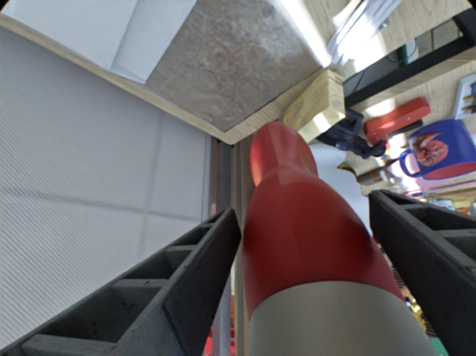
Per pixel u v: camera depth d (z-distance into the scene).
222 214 0.078
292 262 0.061
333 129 0.376
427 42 1.010
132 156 0.406
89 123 0.364
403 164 0.493
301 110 0.349
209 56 0.302
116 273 0.335
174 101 0.386
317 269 0.058
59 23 0.235
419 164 0.433
